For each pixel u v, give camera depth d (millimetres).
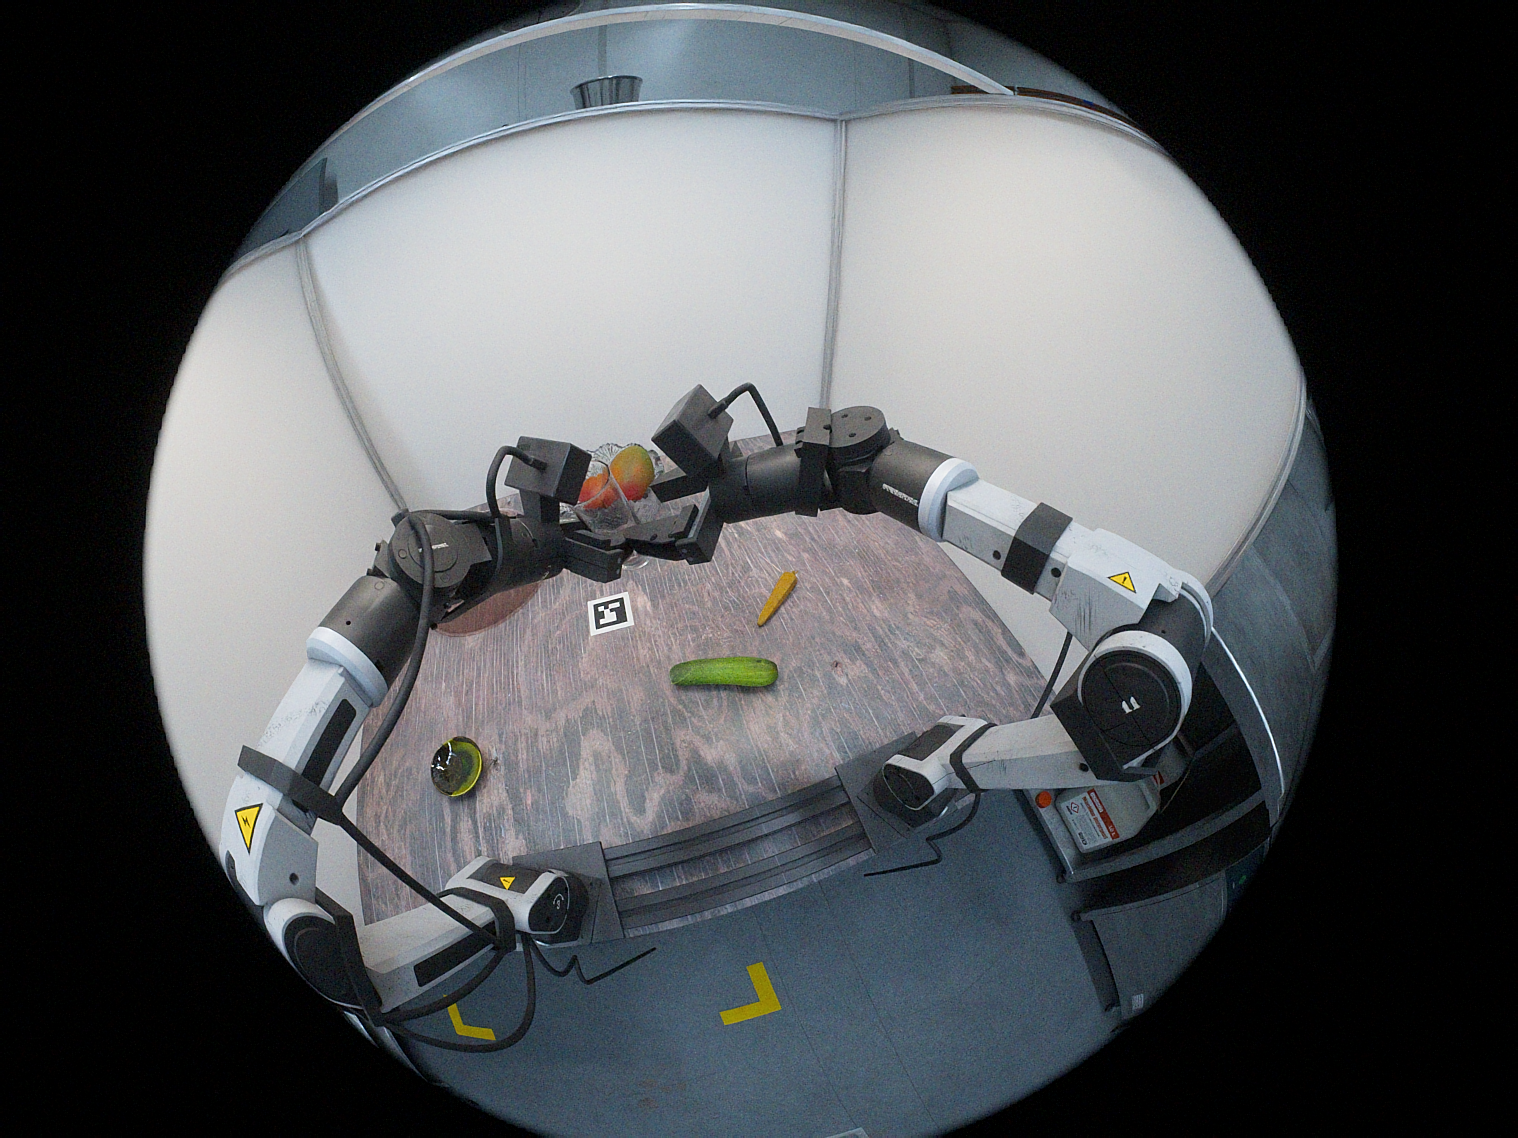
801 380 1072
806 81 793
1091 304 349
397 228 457
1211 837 408
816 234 783
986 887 886
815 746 571
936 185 478
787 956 820
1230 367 191
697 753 568
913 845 1013
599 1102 425
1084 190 255
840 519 906
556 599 768
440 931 166
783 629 713
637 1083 510
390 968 102
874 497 285
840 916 891
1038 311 435
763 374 1025
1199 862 374
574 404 913
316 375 522
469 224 532
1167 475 331
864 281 784
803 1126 378
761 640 699
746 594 768
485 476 948
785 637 702
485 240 572
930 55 188
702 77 732
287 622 420
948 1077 441
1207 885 276
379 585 185
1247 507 222
